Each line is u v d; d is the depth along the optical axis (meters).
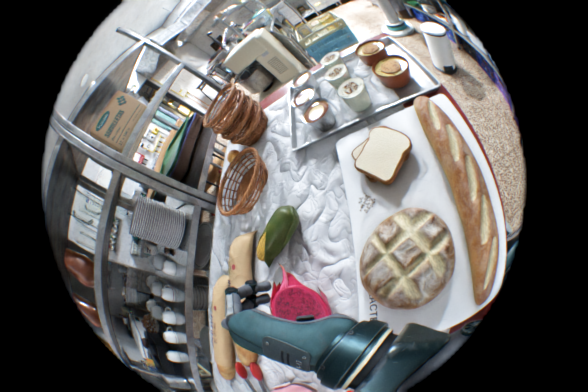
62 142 0.236
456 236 0.181
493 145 0.581
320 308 0.265
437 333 0.052
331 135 0.444
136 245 2.003
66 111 1.015
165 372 0.337
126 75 0.669
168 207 0.620
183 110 6.613
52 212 0.194
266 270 0.426
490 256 0.100
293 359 0.088
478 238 0.127
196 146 0.935
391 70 0.334
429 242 0.162
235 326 0.121
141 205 0.510
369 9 2.022
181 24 2.736
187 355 0.374
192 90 3.867
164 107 6.131
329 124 0.442
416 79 0.327
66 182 0.359
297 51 1.953
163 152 1.711
